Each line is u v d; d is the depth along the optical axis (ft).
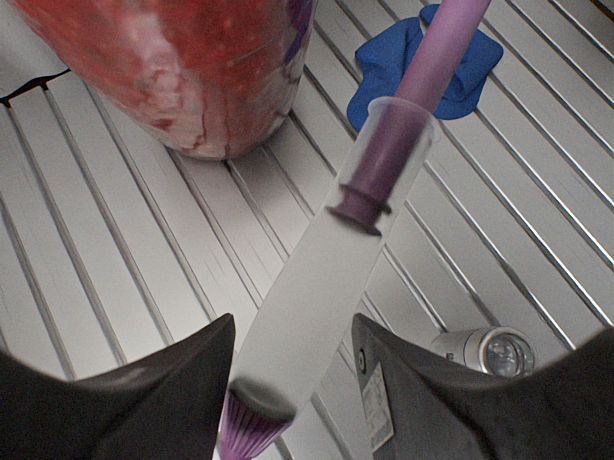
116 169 1.610
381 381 0.331
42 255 1.502
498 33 1.818
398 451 0.292
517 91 1.712
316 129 1.661
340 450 1.330
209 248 1.507
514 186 1.576
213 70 0.939
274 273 1.476
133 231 1.529
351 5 1.863
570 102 1.693
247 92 1.085
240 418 0.416
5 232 1.531
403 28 1.703
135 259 1.495
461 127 1.660
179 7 0.745
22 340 1.408
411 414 0.259
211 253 1.500
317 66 1.758
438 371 0.250
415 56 0.483
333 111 1.733
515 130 1.654
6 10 1.437
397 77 1.654
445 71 0.467
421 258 1.489
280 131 1.659
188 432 0.290
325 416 1.362
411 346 0.314
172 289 1.460
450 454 0.201
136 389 0.205
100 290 1.460
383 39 1.705
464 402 0.190
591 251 1.493
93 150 1.638
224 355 0.406
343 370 1.370
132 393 0.200
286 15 0.926
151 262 1.491
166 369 0.255
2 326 1.423
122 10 0.732
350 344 1.396
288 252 1.500
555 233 1.516
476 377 0.232
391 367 0.302
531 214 1.540
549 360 1.376
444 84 0.473
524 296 1.483
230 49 0.894
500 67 1.751
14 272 1.483
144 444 0.210
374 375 0.355
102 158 1.626
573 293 1.446
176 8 0.745
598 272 1.469
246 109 1.177
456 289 1.453
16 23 1.492
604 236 1.511
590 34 1.804
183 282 1.467
